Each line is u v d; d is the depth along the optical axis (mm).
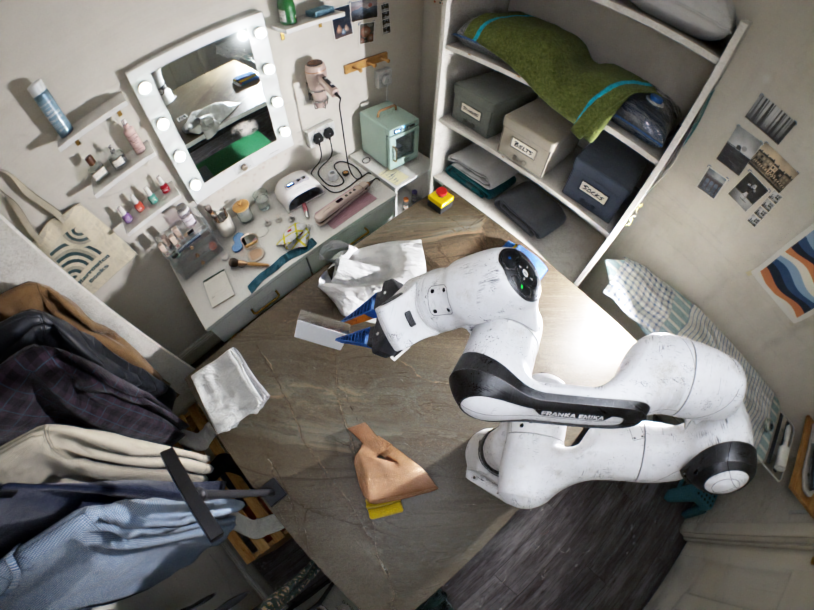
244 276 1326
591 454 489
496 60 950
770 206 733
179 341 1735
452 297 420
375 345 539
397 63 1478
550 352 1022
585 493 1601
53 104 565
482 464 774
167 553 667
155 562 629
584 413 364
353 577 730
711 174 864
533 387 384
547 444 532
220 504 742
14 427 429
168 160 1055
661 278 1308
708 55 459
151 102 824
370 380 981
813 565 589
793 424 962
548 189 1126
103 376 590
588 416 365
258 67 1012
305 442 895
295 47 1083
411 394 964
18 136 567
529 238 1427
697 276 1141
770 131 609
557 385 382
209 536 410
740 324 1054
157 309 1475
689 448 394
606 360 1008
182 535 602
